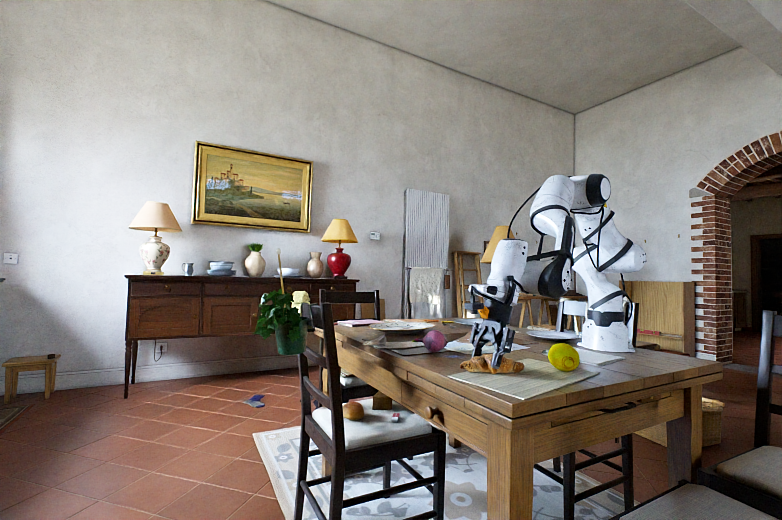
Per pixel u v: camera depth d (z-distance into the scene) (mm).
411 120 4822
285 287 3498
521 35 4417
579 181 1175
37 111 3047
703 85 4836
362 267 4430
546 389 826
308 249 4117
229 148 3689
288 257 4008
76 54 3179
